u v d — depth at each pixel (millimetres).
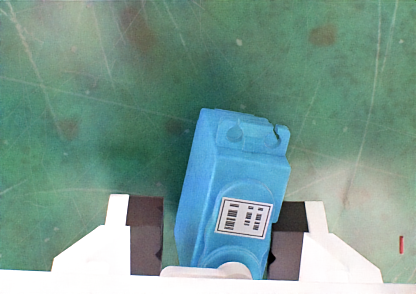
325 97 285
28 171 283
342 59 281
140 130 282
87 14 268
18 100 275
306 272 255
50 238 292
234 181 249
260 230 253
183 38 273
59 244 293
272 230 254
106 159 284
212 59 277
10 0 264
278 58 279
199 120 279
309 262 253
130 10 269
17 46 269
